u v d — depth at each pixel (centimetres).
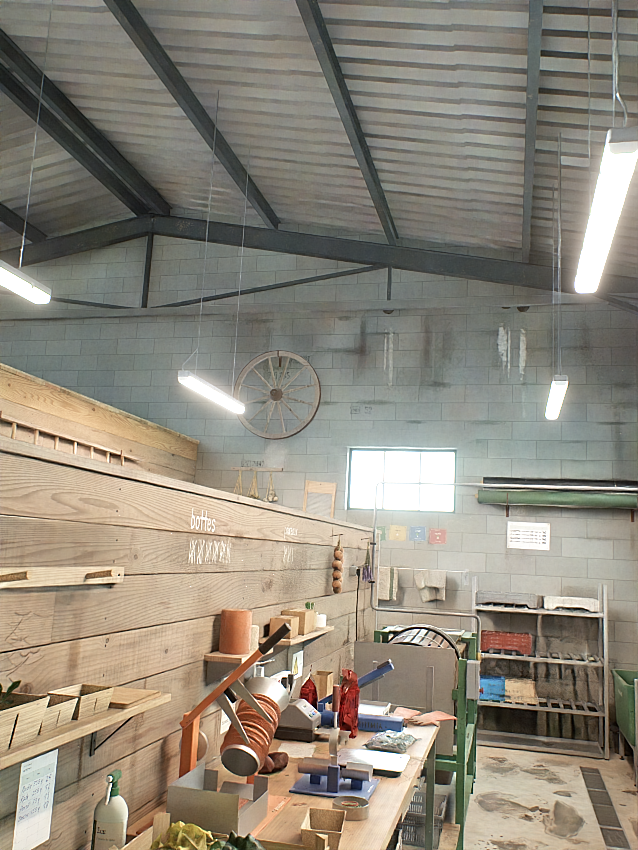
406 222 832.5
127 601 225.5
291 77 605.7
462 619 788.9
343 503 839.9
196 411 901.4
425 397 838.2
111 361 940.4
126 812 203.8
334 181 773.1
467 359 834.3
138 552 231.6
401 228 852.1
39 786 183.4
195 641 274.1
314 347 879.5
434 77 561.3
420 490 831.9
